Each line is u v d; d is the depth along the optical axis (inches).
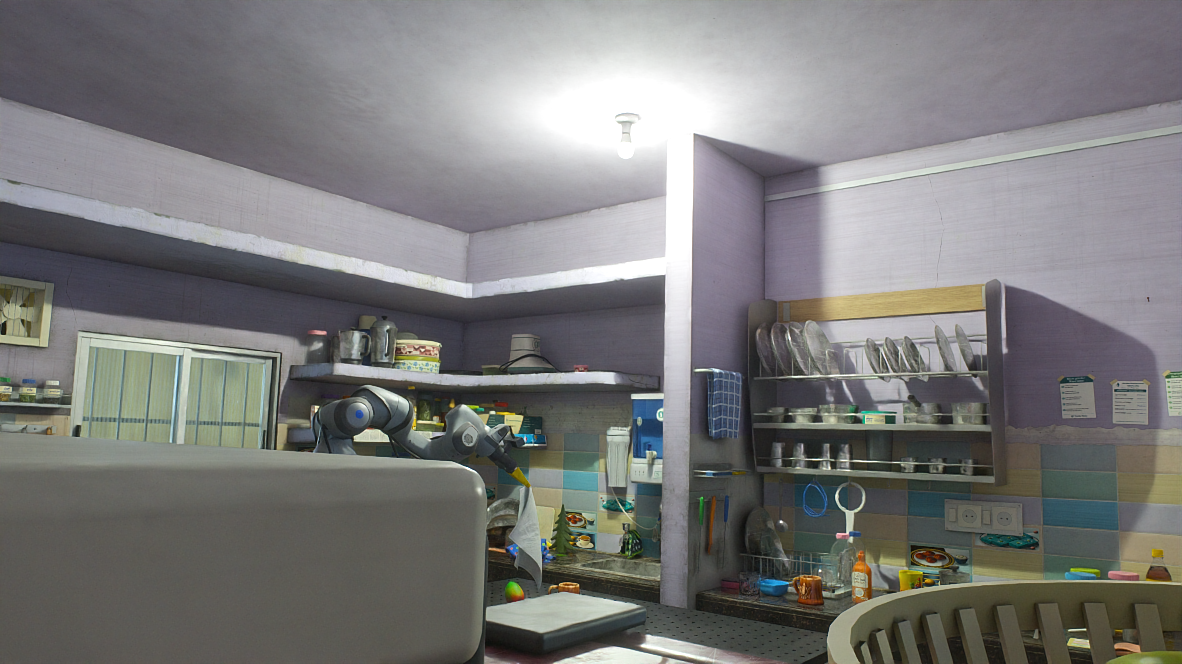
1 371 116.05
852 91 109.11
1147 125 109.72
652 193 157.44
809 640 98.36
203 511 2.47
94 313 126.49
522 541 100.98
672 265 125.41
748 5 88.23
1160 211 107.78
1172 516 103.04
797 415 129.64
